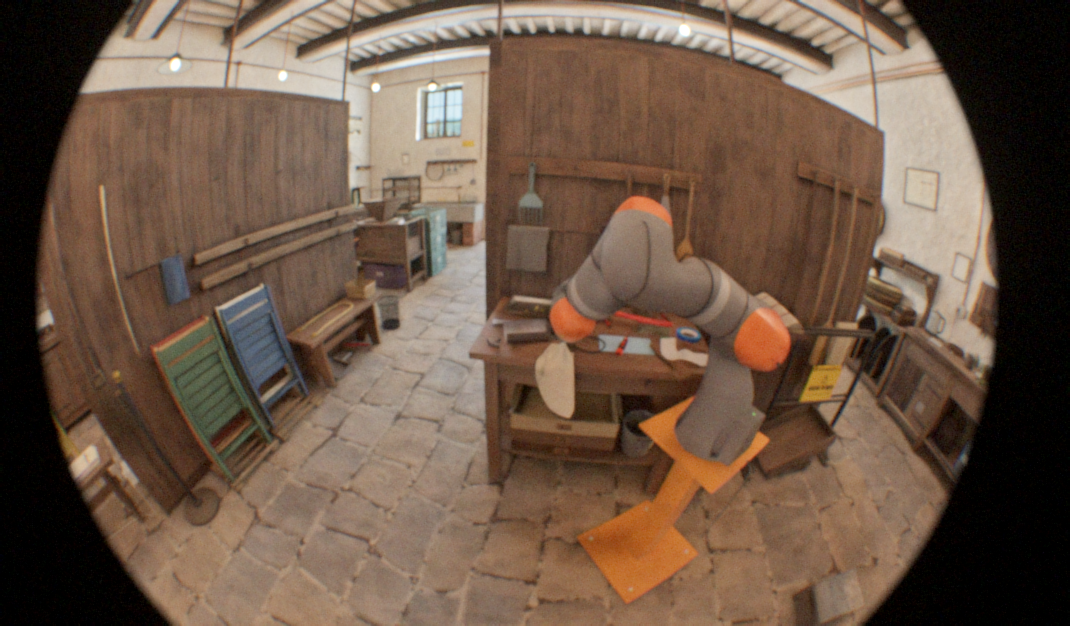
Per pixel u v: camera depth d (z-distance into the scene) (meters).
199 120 0.991
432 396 2.227
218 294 1.379
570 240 1.619
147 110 0.625
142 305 0.830
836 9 1.073
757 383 1.675
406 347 2.832
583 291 0.729
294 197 1.953
